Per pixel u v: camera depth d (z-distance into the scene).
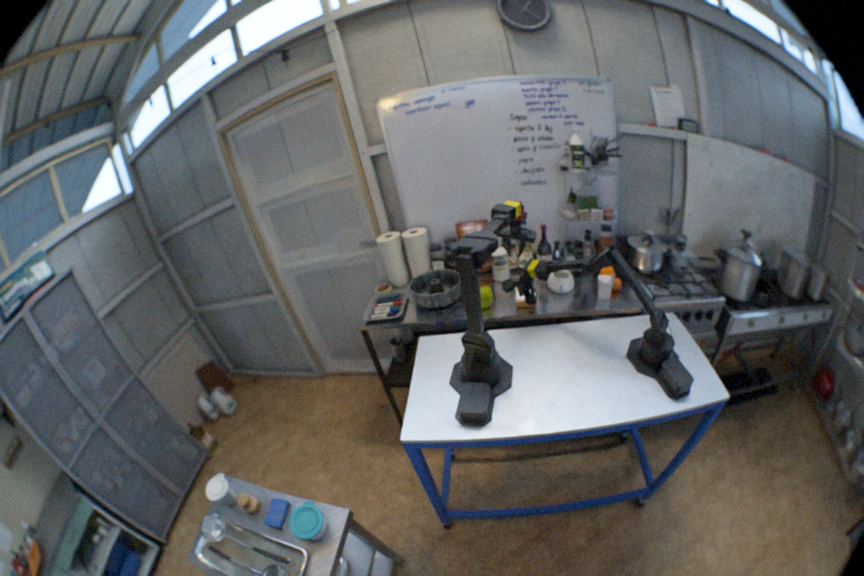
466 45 1.003
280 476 1.812
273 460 1.934
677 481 1.129
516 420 0.808
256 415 2.348
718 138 0.858
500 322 1.966
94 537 0.812
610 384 0.808
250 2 0.802
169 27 0.951
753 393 1.238
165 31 0.960
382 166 1.479
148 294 1.972
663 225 1.316
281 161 1.538
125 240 1.686
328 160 1.511
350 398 2.318
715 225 1.137
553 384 0.874
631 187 1.253
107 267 1.531
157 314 2.071
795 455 0.693
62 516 0.586
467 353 0.927
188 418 2.227
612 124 1.037
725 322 0.997
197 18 1.094
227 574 0.631
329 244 1.852
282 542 0.723
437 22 0.939
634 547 0.965
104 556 0.760
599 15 0.707
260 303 2.246
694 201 1.114
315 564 0.679
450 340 1.159
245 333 2.512
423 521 1.431
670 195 1.197
